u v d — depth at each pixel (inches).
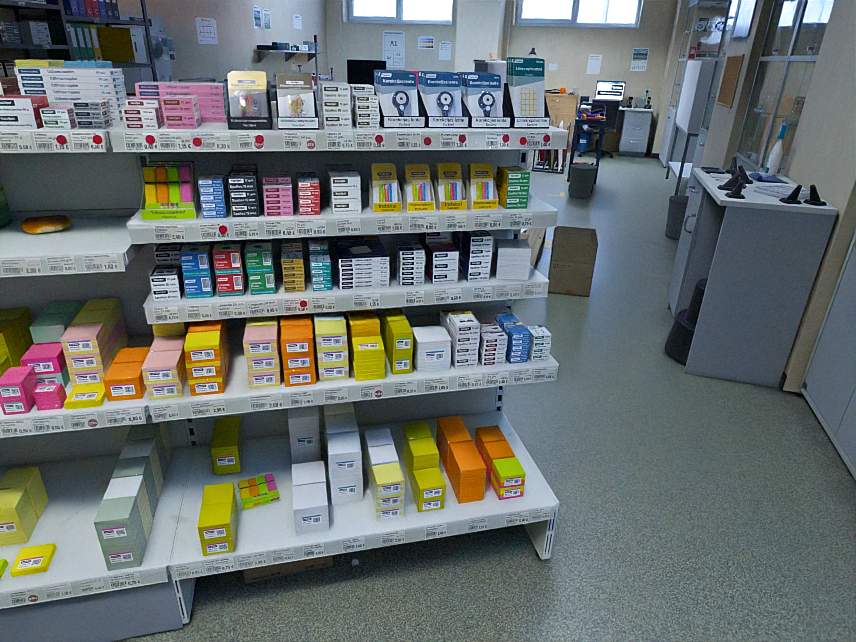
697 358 110.58
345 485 62.89
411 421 78.50
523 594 65.15
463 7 358.56
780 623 62.70
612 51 363.13
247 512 62.20
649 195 261.72
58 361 53.10
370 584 65.79
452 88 55.57
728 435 94.19
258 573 65.18
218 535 55.84
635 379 109.92
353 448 61.62
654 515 77.09
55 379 53.60
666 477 84.22
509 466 65.05
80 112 46.02
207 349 52.00
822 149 105.37
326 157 61.50
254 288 55.98
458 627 61.16
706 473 85.30
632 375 111.29
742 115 172.99
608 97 366.10
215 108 53.02
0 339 54.33
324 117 50.87
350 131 50.65
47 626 55.58
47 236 52.34
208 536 55.61
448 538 72.39
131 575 54.80
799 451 90.82
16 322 57.18
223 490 59.60
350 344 60.17
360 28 399.22
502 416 80.52
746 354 107.68
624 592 65.78
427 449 64.61
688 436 93.62
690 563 69.87
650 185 282.98
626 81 367.76
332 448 61.52
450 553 70.22
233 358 60.49
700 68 236.91
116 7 207.96
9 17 189.56
